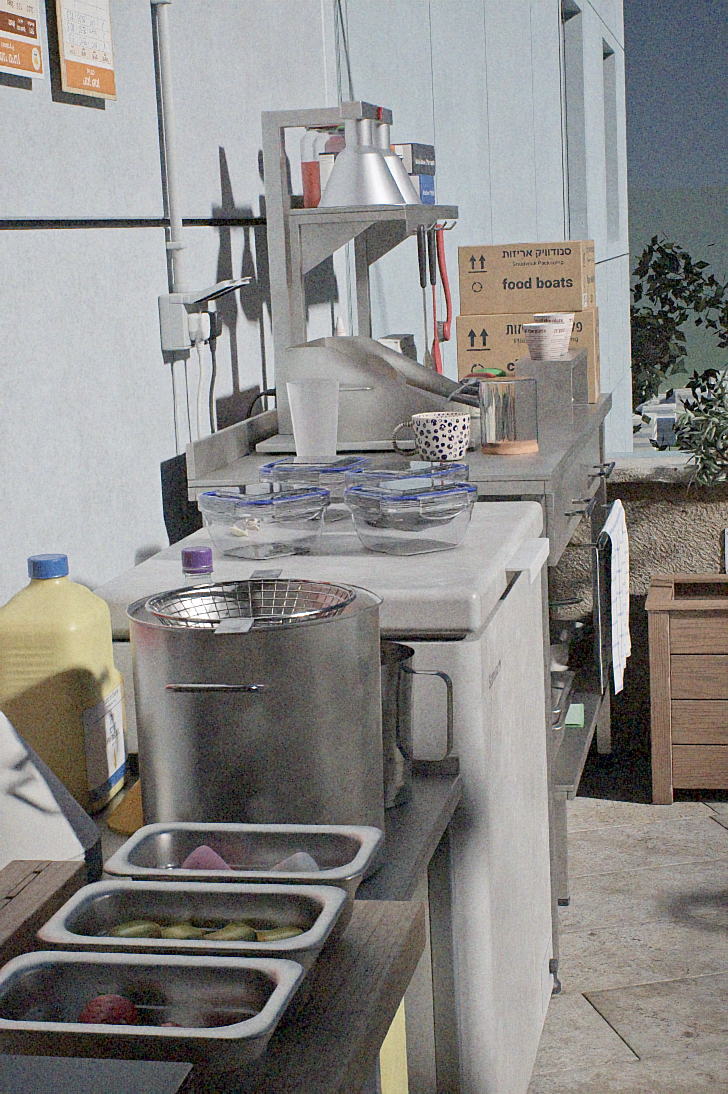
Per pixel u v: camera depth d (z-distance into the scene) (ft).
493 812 7.804
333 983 3.898
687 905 11.537
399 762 7.010
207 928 3.884
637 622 14.590
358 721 6.135
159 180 10.275
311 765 6.020
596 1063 9.427
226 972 3.465
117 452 9.534
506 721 8.256
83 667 7.004
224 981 3.469
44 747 7.025
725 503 14.293
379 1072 5.923
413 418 10.430
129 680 7.729
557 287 13.275
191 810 6.058
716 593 14.236
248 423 11.233
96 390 9.237
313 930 3.615
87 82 8.948
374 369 10.914
